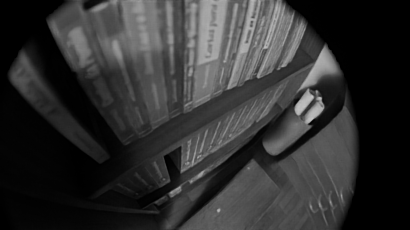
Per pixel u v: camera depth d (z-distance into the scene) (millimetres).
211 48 146
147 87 151
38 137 133
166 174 432
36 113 143
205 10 97
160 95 173
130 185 355
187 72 160
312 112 600
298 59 318
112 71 110
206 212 508
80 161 207
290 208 924
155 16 87
